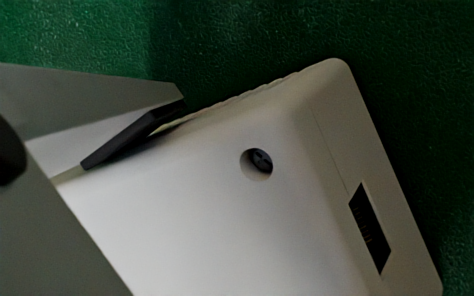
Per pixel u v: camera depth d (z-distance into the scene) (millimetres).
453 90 187
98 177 166
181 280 166
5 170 55
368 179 176
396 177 198
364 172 175
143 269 168
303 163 150
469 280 200
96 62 217
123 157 167
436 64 186
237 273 161
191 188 158
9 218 54
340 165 164
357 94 189
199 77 208
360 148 178
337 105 174
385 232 175
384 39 189
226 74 205
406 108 192
